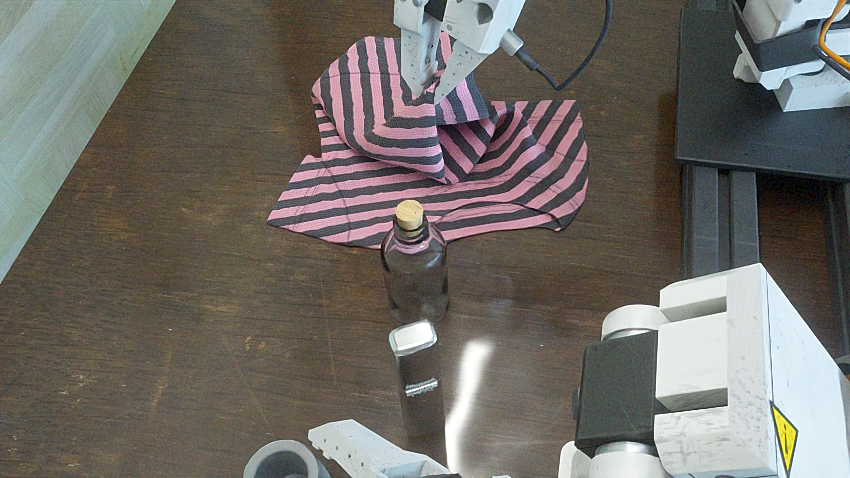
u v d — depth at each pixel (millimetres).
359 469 386
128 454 469
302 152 607
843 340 474
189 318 523
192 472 461
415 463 392
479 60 470
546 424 467
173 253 556
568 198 558
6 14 519
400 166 590
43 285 545
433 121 519
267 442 469
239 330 516
